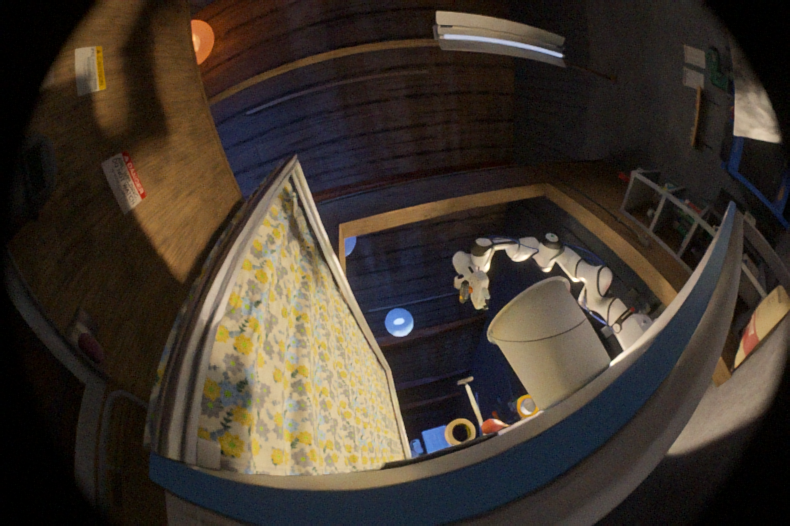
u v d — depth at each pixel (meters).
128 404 0.305
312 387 0.434
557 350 0.404
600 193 1.646
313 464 0.266
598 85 1.811
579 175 1.977
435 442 4.312
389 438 0.924
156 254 0.734
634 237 1.131
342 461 0.385
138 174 0.592
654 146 1.393
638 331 0.550
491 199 1.826
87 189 0.263
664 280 0.790
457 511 0.051
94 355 0.126
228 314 0.255
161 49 0.455
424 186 2.017
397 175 4.673
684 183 1.115
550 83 2.681
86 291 0.261
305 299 0.549
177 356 0.122
